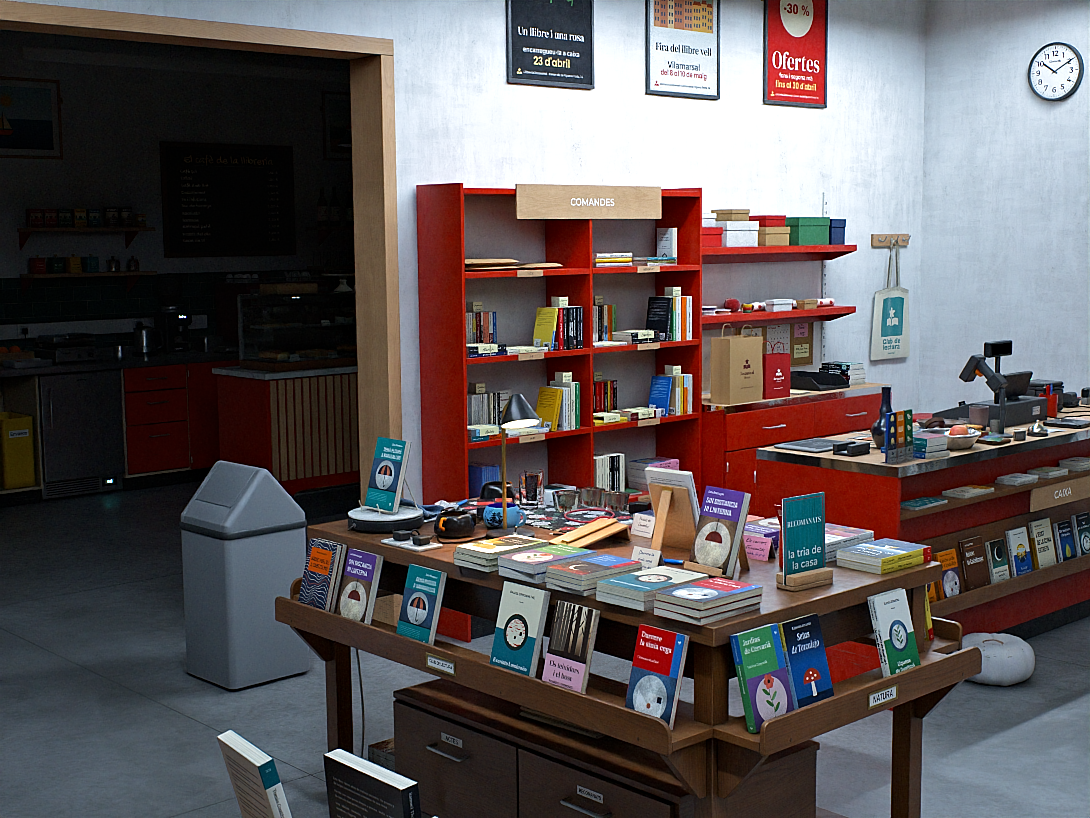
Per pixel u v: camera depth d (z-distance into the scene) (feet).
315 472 29.746
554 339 21.277
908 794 12.602
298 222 37.730
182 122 35.300
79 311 33.907
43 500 32.152
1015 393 20.999
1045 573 19.742
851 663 17.876
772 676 10.727
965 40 28.044
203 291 36.023
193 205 35.591
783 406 24.275
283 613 13.996
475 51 21.131
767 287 26.027
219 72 31.386
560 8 22.114
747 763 10.579
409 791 5.353
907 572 12.139
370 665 19.575
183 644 20.676
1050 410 21.468
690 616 10.621
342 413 30.130
